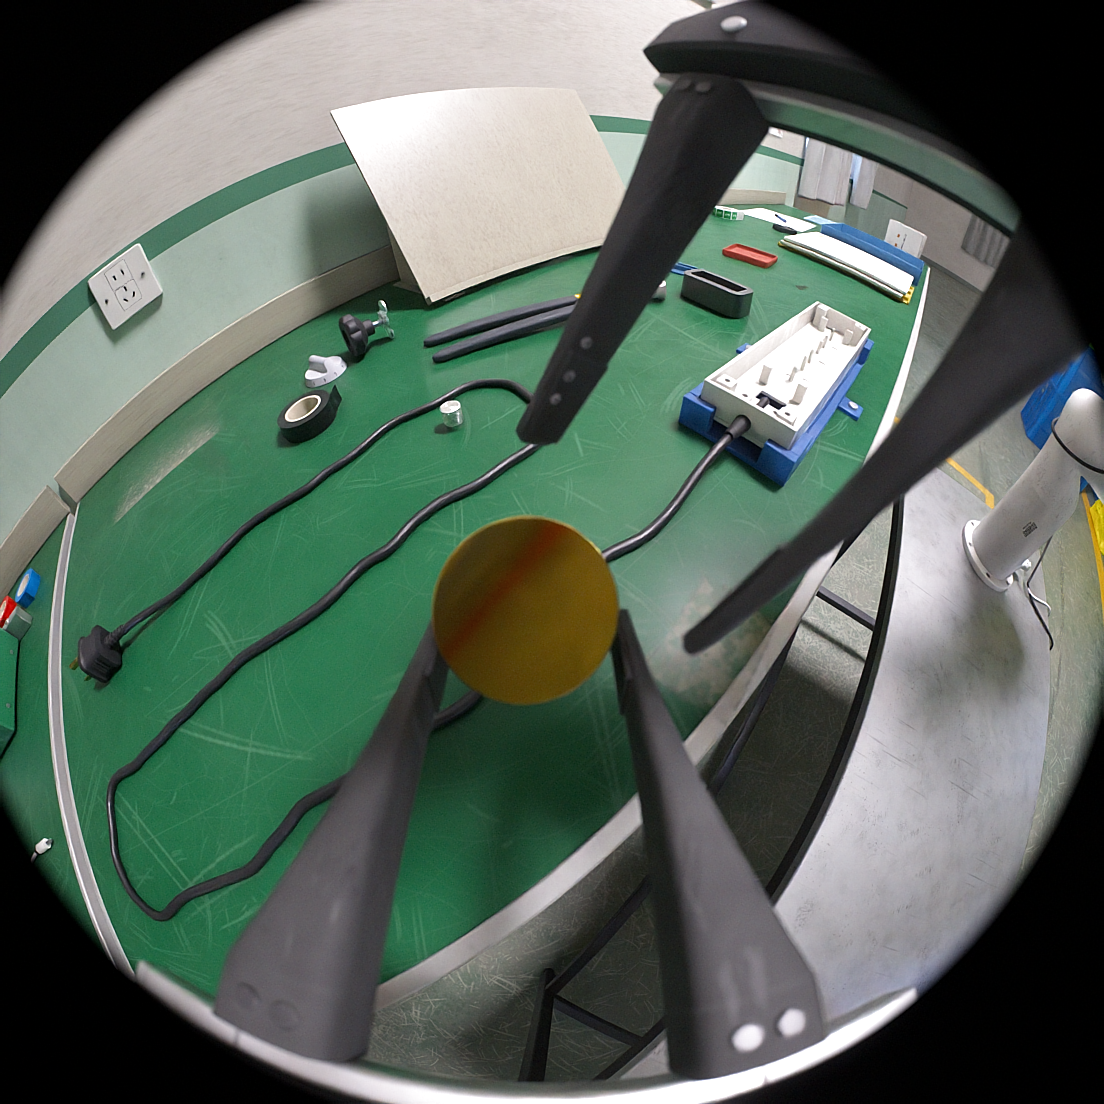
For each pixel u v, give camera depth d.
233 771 0.162
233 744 0.170
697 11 0.323
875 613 0.904
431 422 0.301
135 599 0.232
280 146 0.285
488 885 0.133
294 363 0.408
